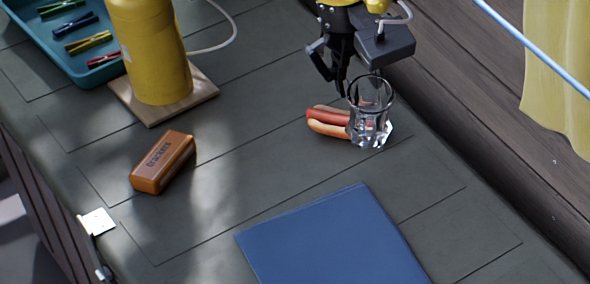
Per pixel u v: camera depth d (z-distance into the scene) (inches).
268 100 81.07
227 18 86.58
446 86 80.82
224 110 80.37
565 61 46.05
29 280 97.99
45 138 78.49
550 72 47.18
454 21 75.61
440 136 85.40
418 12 79.13
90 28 85.42
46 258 99.48
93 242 73.32
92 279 84.55
